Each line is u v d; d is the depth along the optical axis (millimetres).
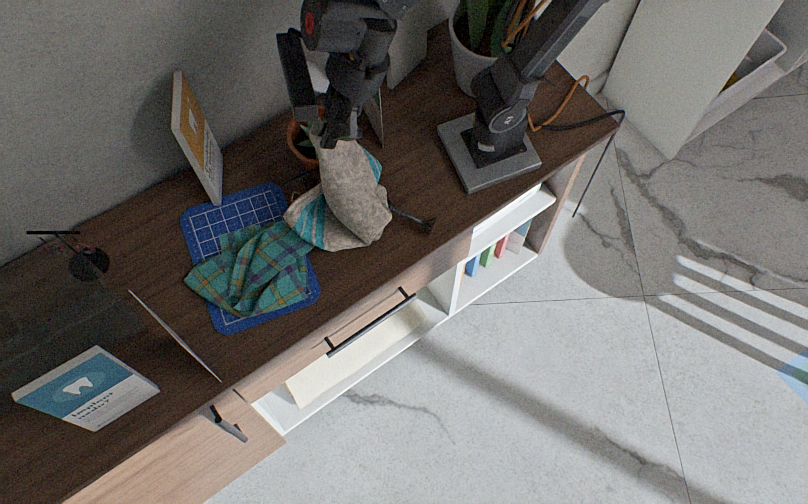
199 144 1069
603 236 1960
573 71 1928
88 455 1020
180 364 1070
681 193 2013
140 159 1140
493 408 1771
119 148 1095
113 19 918
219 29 1030
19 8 841
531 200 1525
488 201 1183
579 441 1744
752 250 1947
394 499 1687
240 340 1085
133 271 1127
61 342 1082
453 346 1832
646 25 1839
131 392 998
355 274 1129
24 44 878
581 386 1796
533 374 1806
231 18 1028
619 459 1729
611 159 2055
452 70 1285
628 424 1762
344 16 792
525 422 1759
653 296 1893
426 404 1773
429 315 1719
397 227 1163
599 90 2128
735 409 1781
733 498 1702
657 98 1951
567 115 1250
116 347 1080
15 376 1063
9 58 881
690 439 1751
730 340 1849
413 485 1699
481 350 1829
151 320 1096
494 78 1065
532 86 1037
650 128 2043
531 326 1856
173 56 1018
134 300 1109
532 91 1043
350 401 1774
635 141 2078
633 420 1766
